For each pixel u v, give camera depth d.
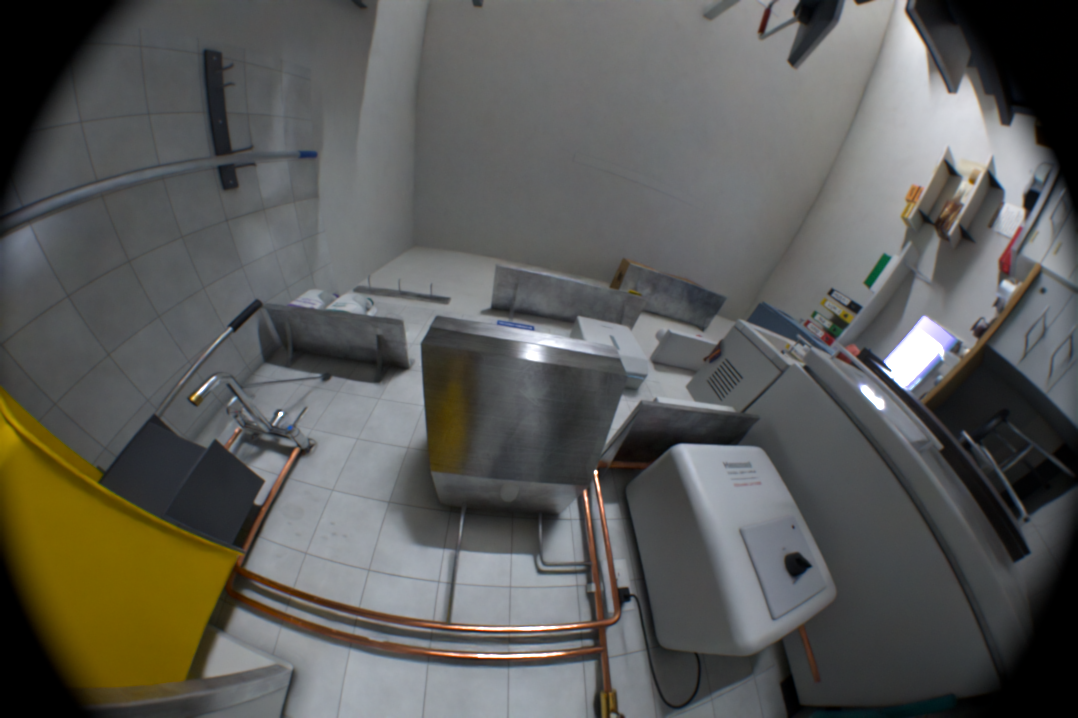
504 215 1.745
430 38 0.878
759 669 0.297
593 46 0.948
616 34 0.879
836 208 1.219
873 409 0.302
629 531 0.557
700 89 1.050
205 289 0.401
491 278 1.608
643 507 0.521
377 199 1.172
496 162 1.482
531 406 0.418
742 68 0.879
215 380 0.309
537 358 0.428
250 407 0.403
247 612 0.235
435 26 0.826
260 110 0.351
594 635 0.374
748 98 1.014
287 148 0.510
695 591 0.317
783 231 1.658
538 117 1.281
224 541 0.246
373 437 0.601
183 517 0.180
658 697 0.280
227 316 0.492
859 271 1.116
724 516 0.351
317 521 0.413
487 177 1.551
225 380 0.333
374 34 0.563
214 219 0.369
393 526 0.459
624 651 0.352
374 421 0.637
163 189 0.207
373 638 0.282
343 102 0.643
